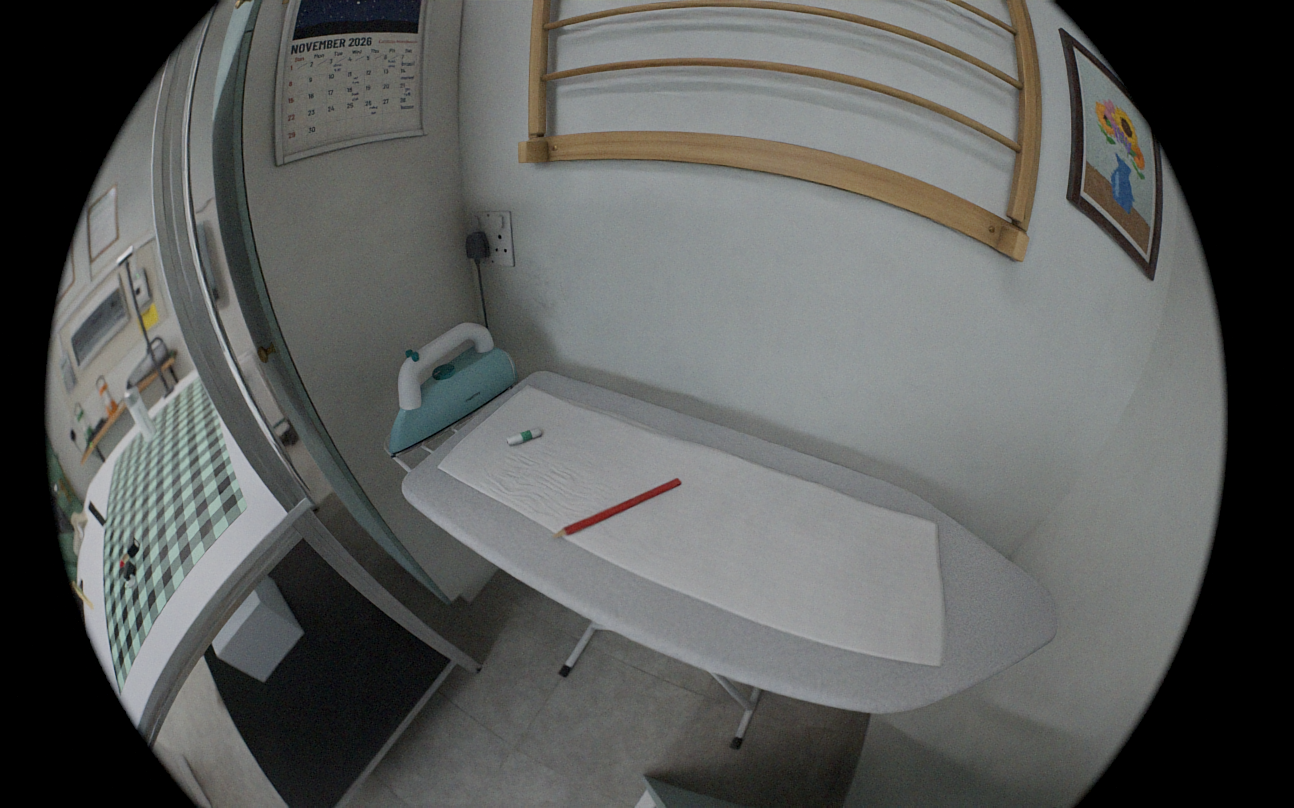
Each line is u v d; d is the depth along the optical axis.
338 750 0.426
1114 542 0.175
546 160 0.485
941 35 0.142
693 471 0.472
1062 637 0.215
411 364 0.464
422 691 0.652
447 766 0.619
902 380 0.461
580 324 0.687
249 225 0.261
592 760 0.714
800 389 0.558
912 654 0.257
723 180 0.426
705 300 0.548
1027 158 0.164
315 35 0.150
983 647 0.236
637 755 0.734
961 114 0.192
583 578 0.350
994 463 0.430
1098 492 0.253
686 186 0.453
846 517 0.411
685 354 0.622
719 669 0.281
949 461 0.480
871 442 0.543
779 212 0.420
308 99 0.229
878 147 0.303
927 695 0.215
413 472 0.445
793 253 0.444
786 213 0.416
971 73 0.156
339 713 0.518
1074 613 0.213
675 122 0.399
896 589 0.323
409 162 0.471
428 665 0.715
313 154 0.294
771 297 0.497
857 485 0.459
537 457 0.481
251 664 0.446
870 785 0.451
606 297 0.626
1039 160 0.161
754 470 0.476
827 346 0.496
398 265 0.554
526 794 0.598
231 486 0.322
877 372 0.477
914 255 0.359
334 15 0.145
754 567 0.361
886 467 0.552
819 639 0.291
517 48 0.383
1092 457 0.286
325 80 0.231
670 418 0.563
